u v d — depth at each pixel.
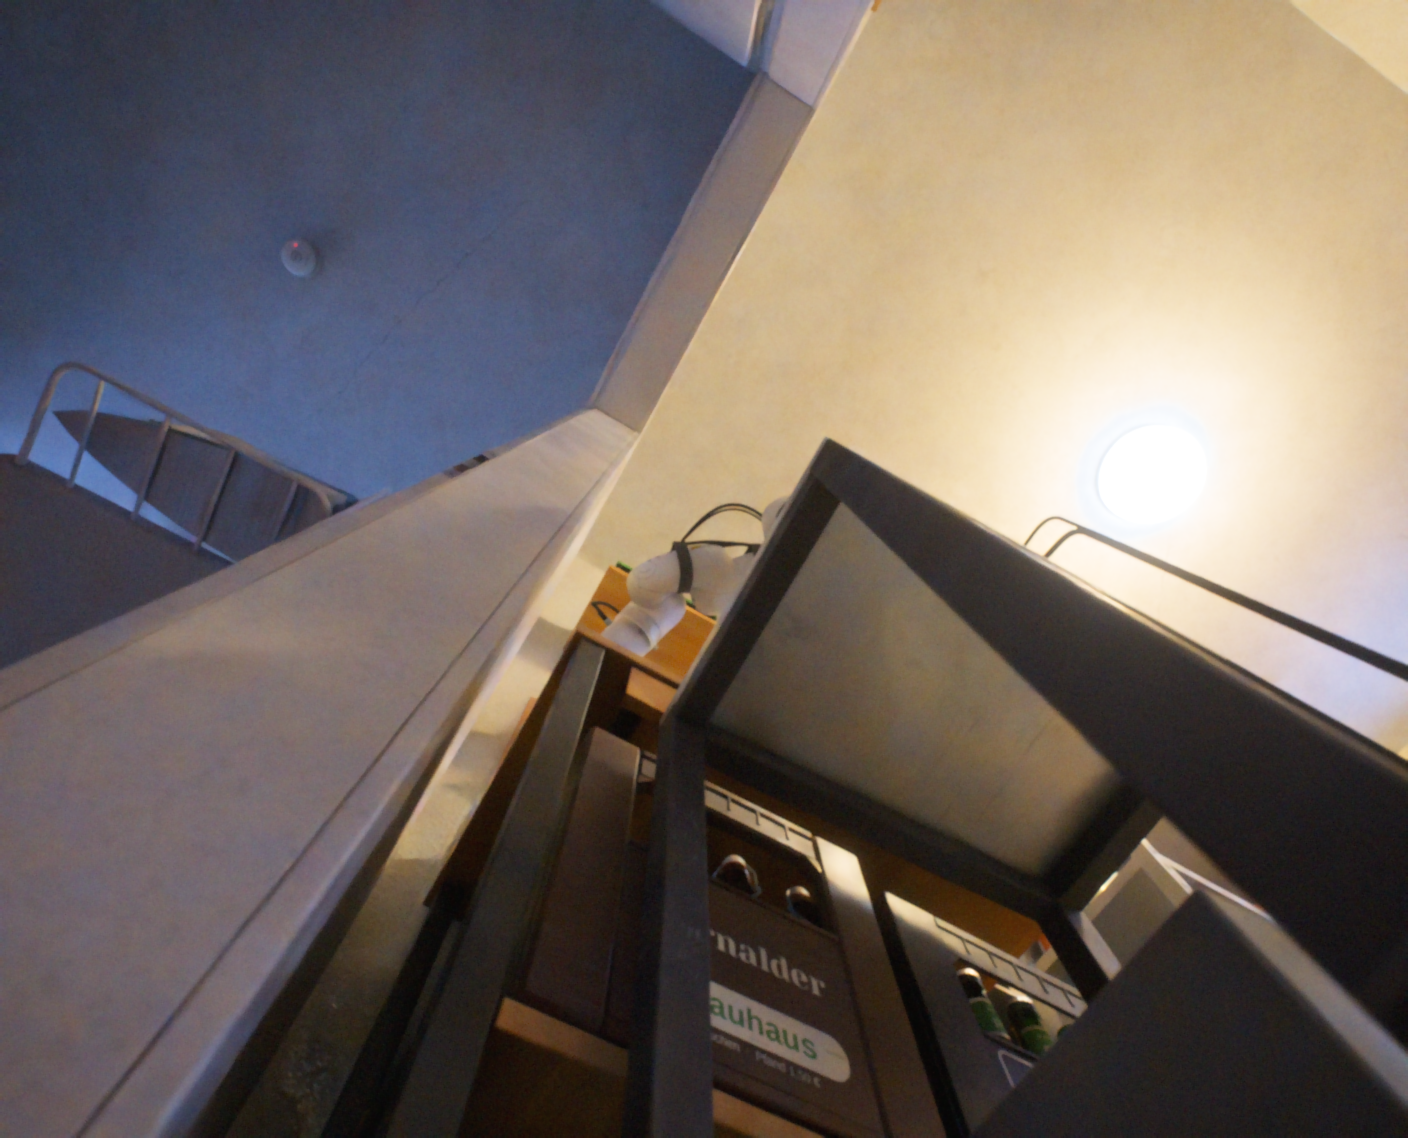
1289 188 2.075
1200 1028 0.185
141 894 0.222
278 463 0.747
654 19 1.972
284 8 1.975
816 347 2.223
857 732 0.668
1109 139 2.044
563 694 0.670
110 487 2.384
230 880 0.241
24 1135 0.163
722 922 0.523
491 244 2.147
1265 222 2.102
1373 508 2.350
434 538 0.573
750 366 2.242
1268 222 2.102
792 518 0.578
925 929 0.654
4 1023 0.178
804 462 2.329
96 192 2.119
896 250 2.137
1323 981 0.184
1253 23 1.956
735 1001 0.462
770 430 2.300
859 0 1.109
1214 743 0.142
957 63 1.993
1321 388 2.240
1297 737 0.128
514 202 2.112
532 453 1.002
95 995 0.193
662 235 2.134
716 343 2.223
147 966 0.206
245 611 0.369
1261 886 0.122
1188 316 2.182
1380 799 0.112
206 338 2.238
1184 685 0.155
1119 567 2.421
